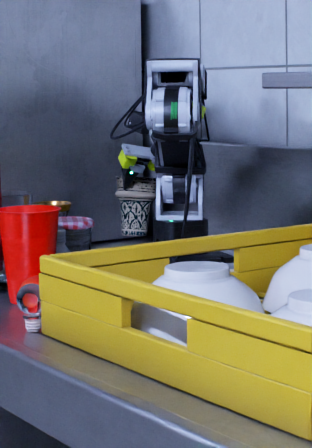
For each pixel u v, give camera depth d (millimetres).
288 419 853
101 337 1107
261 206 1768
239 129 1831
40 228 1371
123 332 1067
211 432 801
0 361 1095
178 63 1500
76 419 959
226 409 928
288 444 829
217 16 1854
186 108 1472
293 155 1686
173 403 949
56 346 1169
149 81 1512
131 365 1059
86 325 1132
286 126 1723
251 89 1792
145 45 2060
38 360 1027
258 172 1766
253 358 887
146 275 1298
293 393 845
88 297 1123
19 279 1384
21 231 1366
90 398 932
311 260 1278
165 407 937
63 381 974
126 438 884
